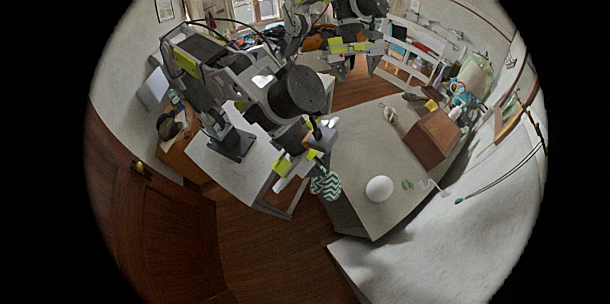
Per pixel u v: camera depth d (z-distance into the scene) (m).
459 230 0.125
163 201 0.493
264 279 0.790
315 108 0.162
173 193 0.602
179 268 0.358
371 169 0.446
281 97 0.152
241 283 0.732
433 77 2.283
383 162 0.459
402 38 2.184
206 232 0.818
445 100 0.717
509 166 0.081
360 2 0.181
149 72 0.561
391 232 0.384
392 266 0.183
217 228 0.996
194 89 0.265
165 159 0.703
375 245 0.358
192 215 0.741
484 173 0.175
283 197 1.212
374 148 0.490
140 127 0.497
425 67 2.351
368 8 0.184
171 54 0.134
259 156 0.479
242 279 0.758
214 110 0.353
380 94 2.044
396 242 0.283
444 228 0.172
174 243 0.442
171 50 0.128
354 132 0.526
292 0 0.281
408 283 0.106
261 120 0.211
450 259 0.087
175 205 0.596
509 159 0.089
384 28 1.570
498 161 0.133
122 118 0.283
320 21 3.353
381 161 0.462
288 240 1.008
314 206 1.175
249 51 0.176
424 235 0.213
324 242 0.832
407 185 0.403
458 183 0.292
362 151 0.482
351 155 0.474
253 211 1.126
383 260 0.230
